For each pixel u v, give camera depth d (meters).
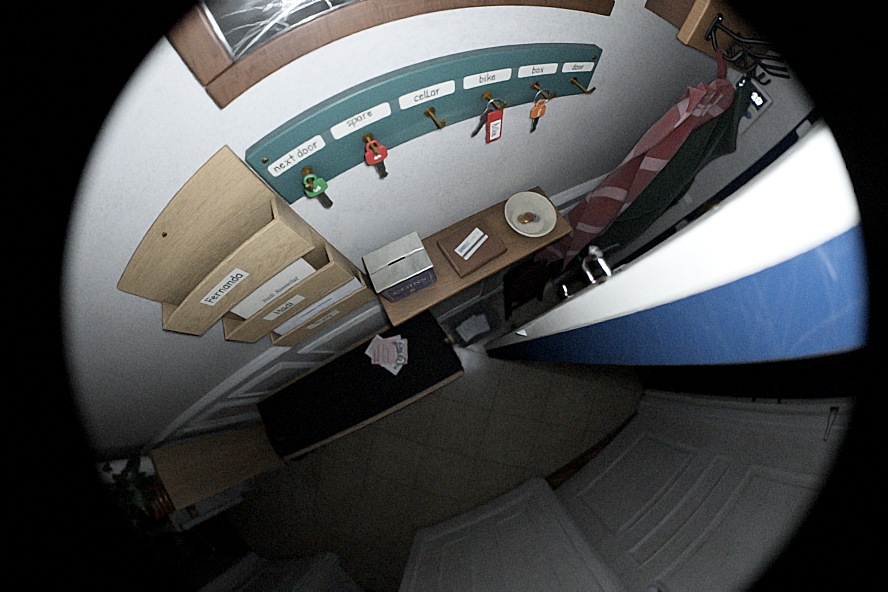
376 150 0.196
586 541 0.704
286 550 1.193
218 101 0.086
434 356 0.834
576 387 1.523
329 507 1.332
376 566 1.225
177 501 0.385
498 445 1.453
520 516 1.093
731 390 0.781
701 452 0.756
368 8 0.089
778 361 0.651
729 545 0.252
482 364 1.555
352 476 1.394
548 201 0.495
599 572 0.494
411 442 1.454
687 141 0.350
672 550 0.441
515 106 0.280
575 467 1.413
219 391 0.529
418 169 0.319
